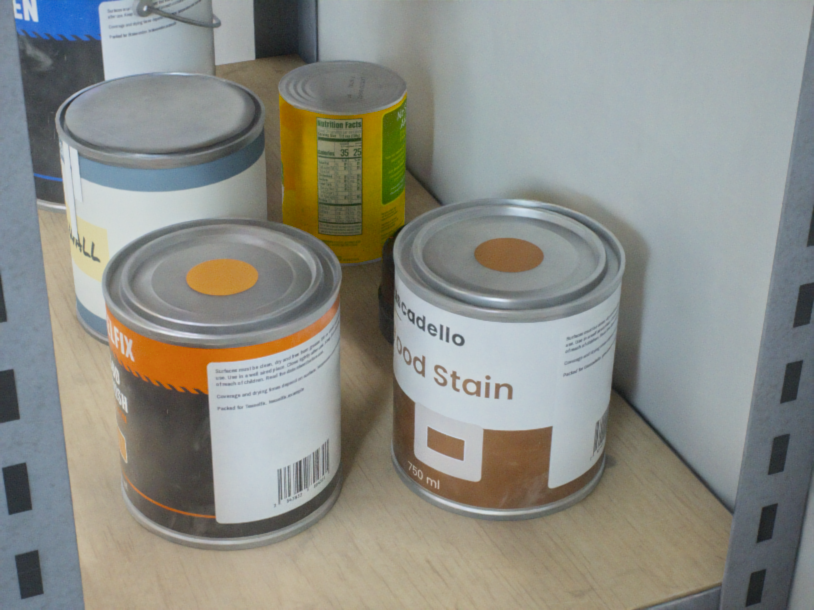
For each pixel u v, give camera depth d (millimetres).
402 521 756
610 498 773
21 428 527
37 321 509
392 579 721
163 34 966
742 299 731
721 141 722
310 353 703
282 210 977
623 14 780
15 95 469
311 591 713
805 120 599
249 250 742
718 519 761
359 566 728
